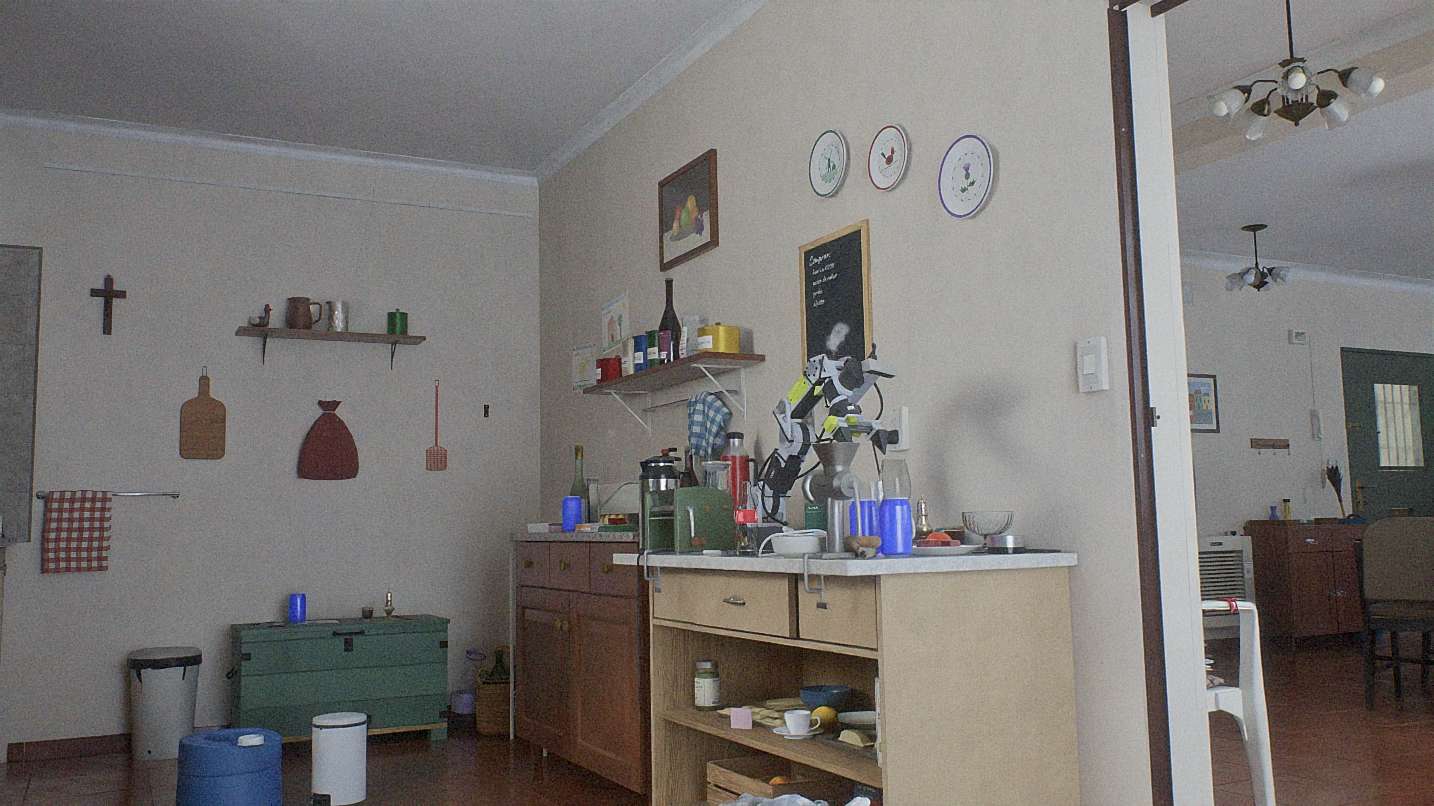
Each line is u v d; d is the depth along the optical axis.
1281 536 7.737
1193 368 7.937
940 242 3.057
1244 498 8.030
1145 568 2.438
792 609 2.667
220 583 5.099
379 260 5.551
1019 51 2.812
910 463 3.142
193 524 5.075
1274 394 8.276
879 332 3.286
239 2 3.952
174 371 5.103
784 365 3.741
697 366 3.912
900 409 3.154
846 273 3.423
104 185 5.054
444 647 5.048
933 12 3.113
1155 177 2.593
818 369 2.727
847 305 3.413
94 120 5.022
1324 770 4.071
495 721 5.074
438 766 4.440
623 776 3.563
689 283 4.372
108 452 4.956
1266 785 3.060
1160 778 2.410
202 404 5.124
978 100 2.940
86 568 4.816
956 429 2.976
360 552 5.375
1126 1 2.574
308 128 5.194
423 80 4.667
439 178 5.722
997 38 2.883
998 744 2.478
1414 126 5.458
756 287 3.919
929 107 3.116
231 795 3.023
